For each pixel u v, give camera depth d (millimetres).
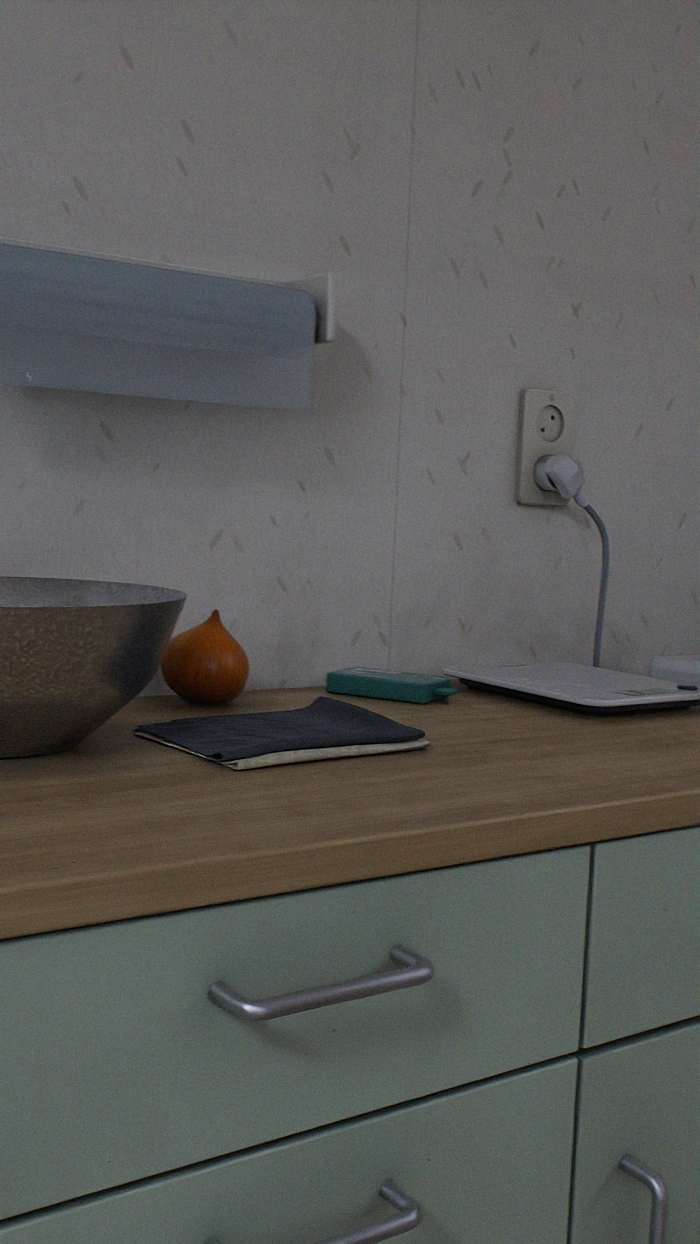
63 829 635
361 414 1181
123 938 578
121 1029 582
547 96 1270
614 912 764
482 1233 727
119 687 791
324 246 1140
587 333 1333
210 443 1094
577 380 1332
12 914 542
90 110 1004
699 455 1452
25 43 970
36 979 555
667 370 1408
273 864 615
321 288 1064
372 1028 666
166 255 1054
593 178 1316
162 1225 605
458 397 1244
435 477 1238
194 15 1046
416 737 873
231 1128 622
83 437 1028
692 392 1434
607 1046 782
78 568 1037
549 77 1269
